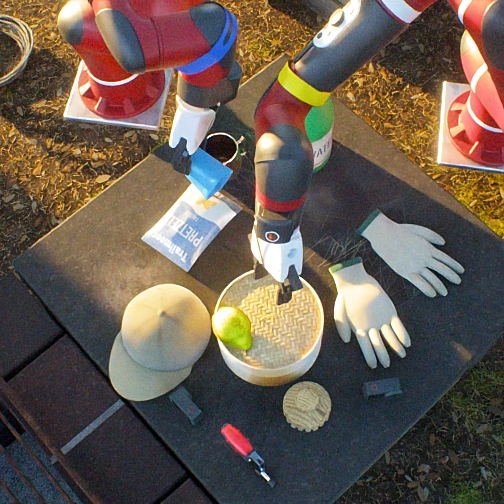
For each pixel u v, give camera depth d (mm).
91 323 1769
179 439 1654
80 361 1739
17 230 2444
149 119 1972
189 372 1709
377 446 1634
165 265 1822
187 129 1476
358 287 1763
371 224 1824
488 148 1883
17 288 1815
